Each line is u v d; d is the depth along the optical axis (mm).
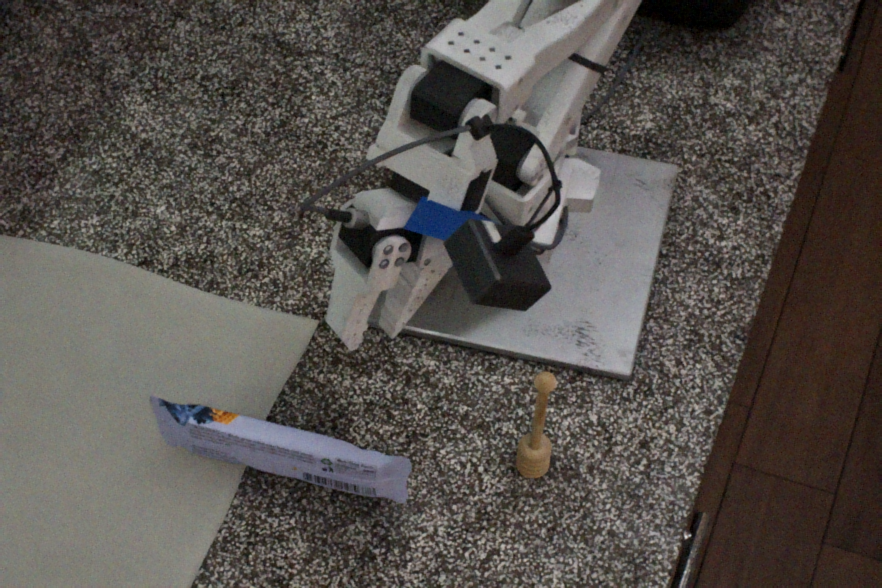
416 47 1230
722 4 1192
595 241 1117
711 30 1232
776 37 1226
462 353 1082
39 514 1025
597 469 1033
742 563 1978
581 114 1190
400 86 883
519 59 880
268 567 1002
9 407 1068
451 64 884
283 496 1028
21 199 1161
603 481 1028
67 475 1039
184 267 1125
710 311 1095
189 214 1150
